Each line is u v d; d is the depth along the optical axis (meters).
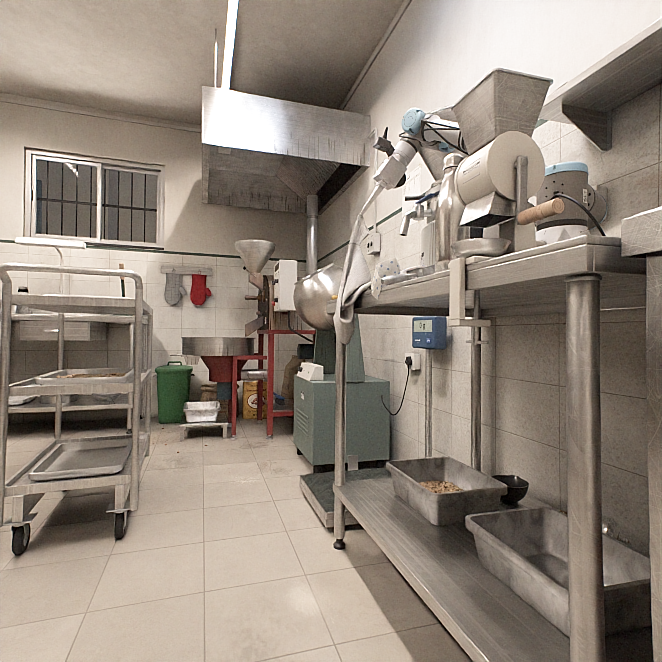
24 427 3.351
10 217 3.493
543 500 1.410
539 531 1.067
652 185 1.092
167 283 3.780
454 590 0.893
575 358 0.551
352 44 2.832
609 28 1.222
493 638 0.757
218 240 3.963
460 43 1.918
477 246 0.723
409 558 1.015
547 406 1.398
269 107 2.718
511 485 1.427
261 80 3.237
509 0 1.620
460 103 0.792
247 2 2.496
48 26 2.735
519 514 1.059
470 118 0.775
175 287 3.795
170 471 2.301
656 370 0.490
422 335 1.979
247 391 3.710
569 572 0.560
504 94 0.713
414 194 2.293
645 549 1.097
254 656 0.998
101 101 3.578
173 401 3.522
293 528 1.640
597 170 1.241
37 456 1.756
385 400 2.353
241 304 4.013
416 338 2.033
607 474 1.195
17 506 1.414
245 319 4.022
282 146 2.738
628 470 1.138
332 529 1.635
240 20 2.636
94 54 2.986
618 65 1.010
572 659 0.554
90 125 3.672
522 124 0.734
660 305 0.487
